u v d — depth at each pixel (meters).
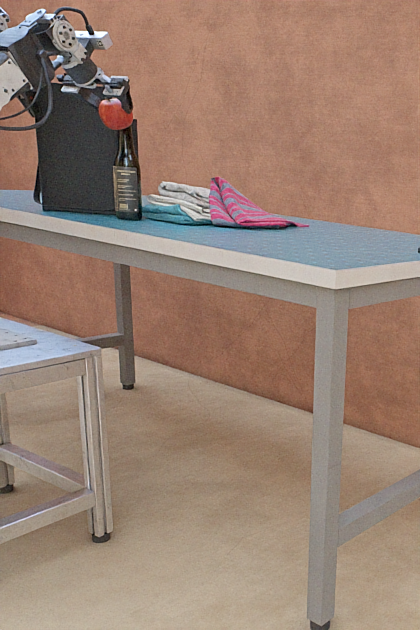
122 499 1.884
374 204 2.273
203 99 2.587
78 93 1.483
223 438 2.336
